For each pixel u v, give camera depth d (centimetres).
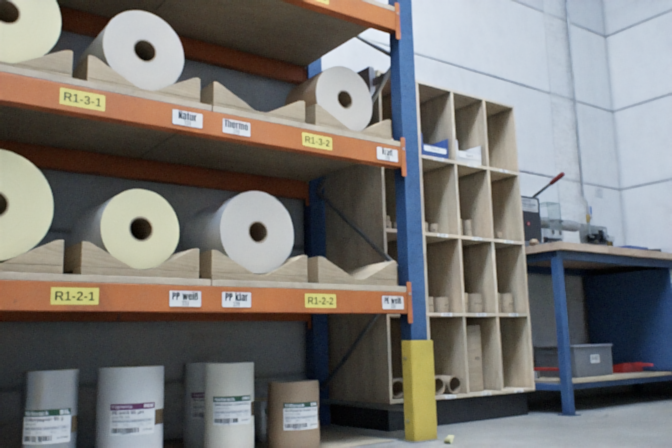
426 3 444.2
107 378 231.9
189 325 317.7
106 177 305.7
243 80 354.9
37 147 285.0
